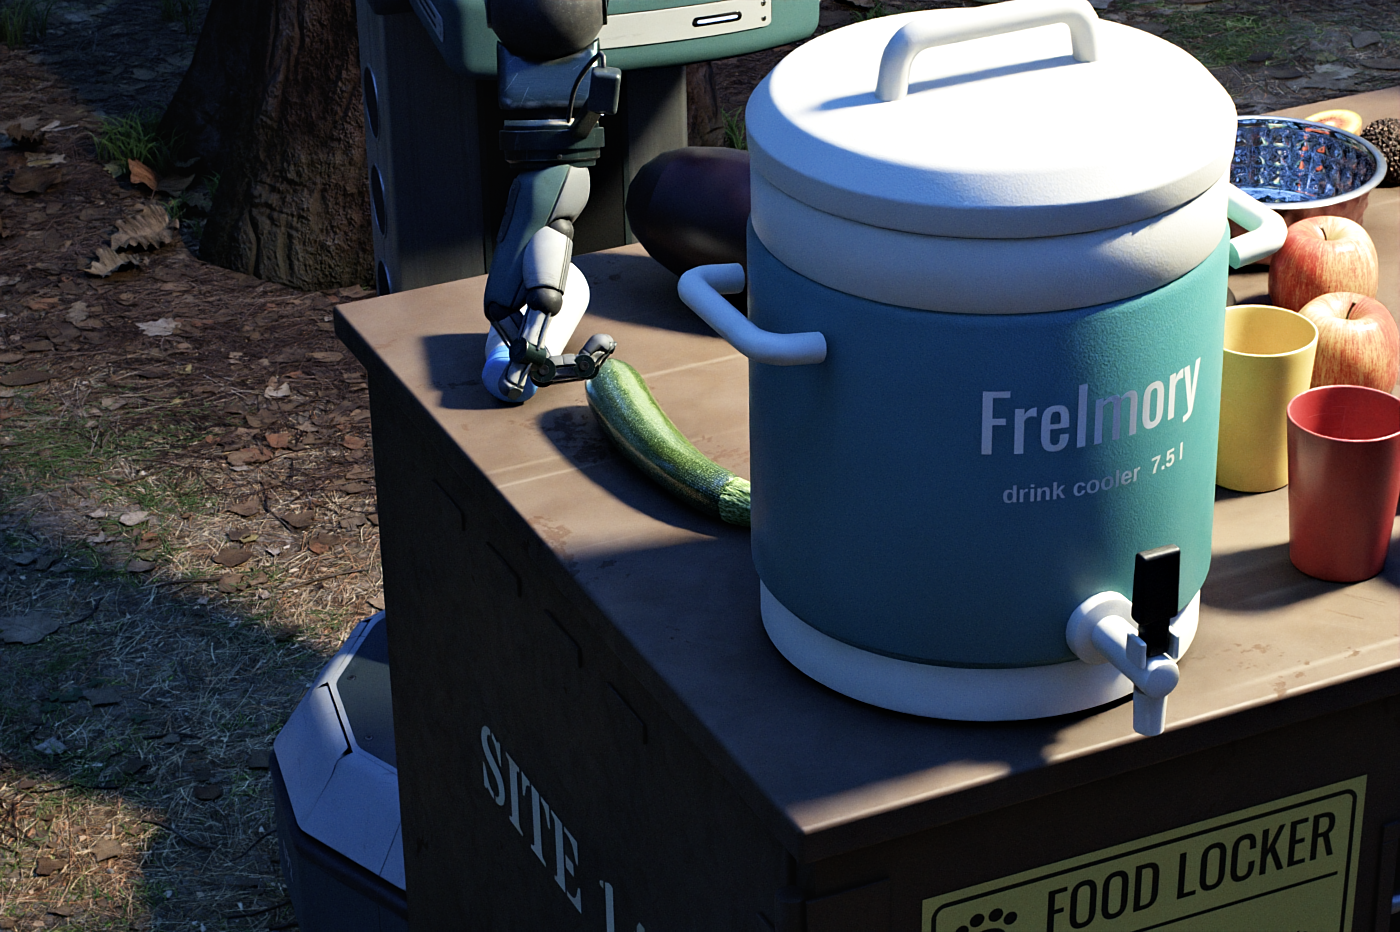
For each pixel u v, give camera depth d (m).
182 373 4.235
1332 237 2.302
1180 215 1.758
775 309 1.817
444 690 2.389
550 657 2.154
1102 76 1.815
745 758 1.844
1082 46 1.829
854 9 5.361
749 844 1.901
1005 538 1.802
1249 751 1.936
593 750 2.116
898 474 1.796
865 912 1.856
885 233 1.737
